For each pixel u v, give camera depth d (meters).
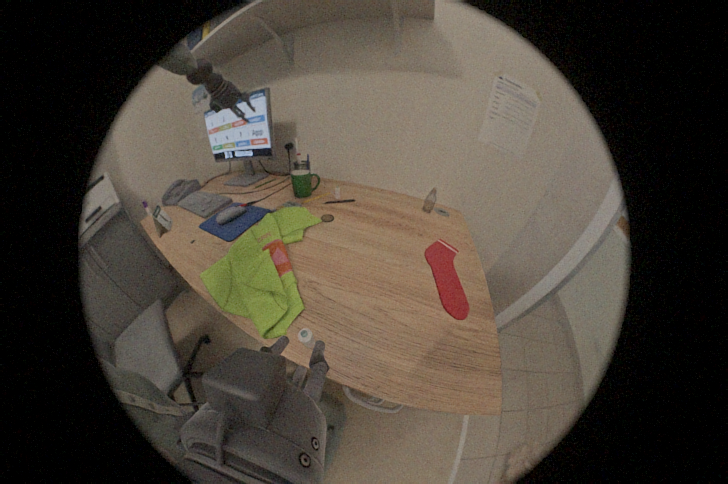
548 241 0.377
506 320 0.584
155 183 0.714
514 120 0.312
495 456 0.314
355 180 0.739
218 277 0.289
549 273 0.353
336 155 0.682
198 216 0.471
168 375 0.274
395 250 0.400
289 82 0.478
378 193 0.667
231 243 0.375
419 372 0.203
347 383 0.190
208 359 0.673
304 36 0.306
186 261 0.312
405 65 0.341
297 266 0.338
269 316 0.236
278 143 0.719
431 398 0.174
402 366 0.210
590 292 0.617
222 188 0.672
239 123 0.512
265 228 0.371
